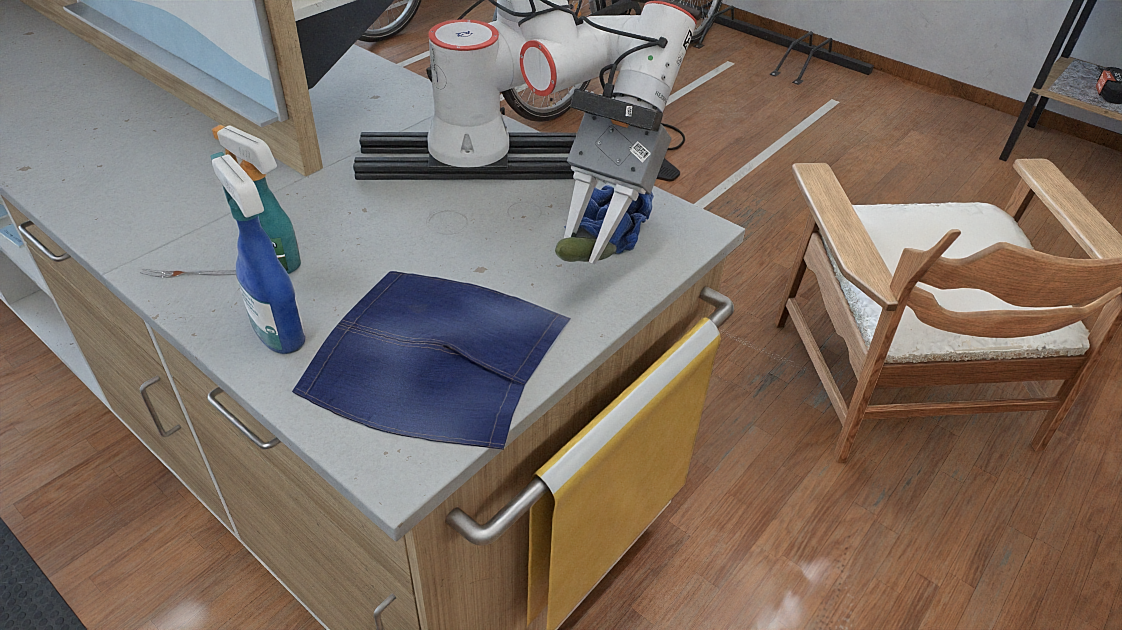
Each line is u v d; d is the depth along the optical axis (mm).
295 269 1244
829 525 1971
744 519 1975
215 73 1442
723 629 1764
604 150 1127
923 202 3041
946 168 3229
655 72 1110
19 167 1432
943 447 2166
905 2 3647
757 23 4163
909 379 1955
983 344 1935
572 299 1225
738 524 1963
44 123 1546
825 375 2164
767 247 2796
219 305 1186
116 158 1465
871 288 1797
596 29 1166
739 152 3260
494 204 1403
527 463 1149
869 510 2008
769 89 3682
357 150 1516
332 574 1362
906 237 2135
